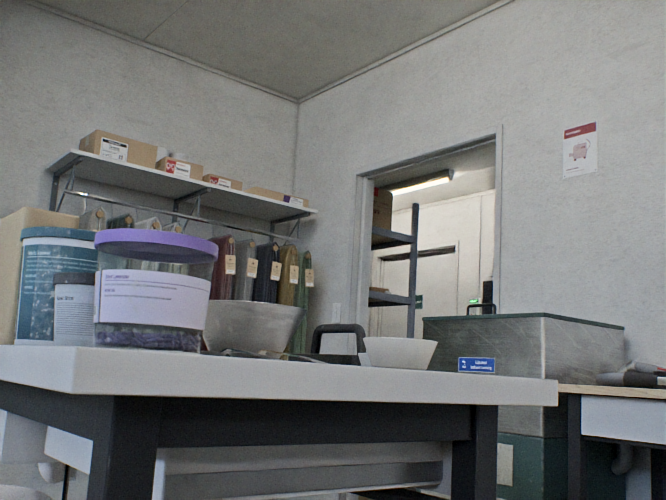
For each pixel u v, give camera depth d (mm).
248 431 586
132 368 465
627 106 2591
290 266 3636
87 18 3567
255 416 592
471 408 780
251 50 3817
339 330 1020
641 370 2260
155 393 474
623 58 2635
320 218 4092
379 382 613
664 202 2421
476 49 3267
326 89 4220
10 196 3274
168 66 3886
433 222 5804
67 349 455
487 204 5357
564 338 2170
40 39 3432
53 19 3483
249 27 3561
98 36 3631
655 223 2436
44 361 493
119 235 522
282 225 4309
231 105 4140
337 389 580
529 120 2952
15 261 794
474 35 3292
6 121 3292
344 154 3994
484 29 3245
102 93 3618
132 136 3706
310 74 4080
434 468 814
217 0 3316
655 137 2484
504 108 3074
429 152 3410
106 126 3616
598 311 2562
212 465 629
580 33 2809
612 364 2349
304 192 4272
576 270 2661
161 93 3842
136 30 3665
